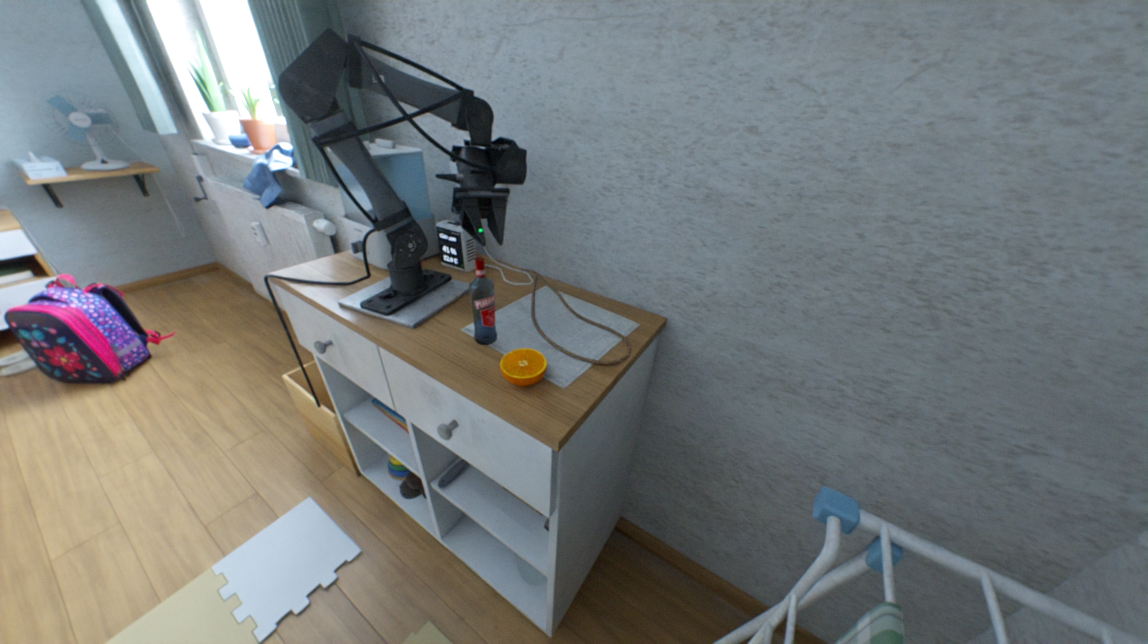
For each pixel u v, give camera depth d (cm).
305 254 144.0
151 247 225.7
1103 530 52.3
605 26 60.6
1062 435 50.6
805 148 53.0
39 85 175.5
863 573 32.8
